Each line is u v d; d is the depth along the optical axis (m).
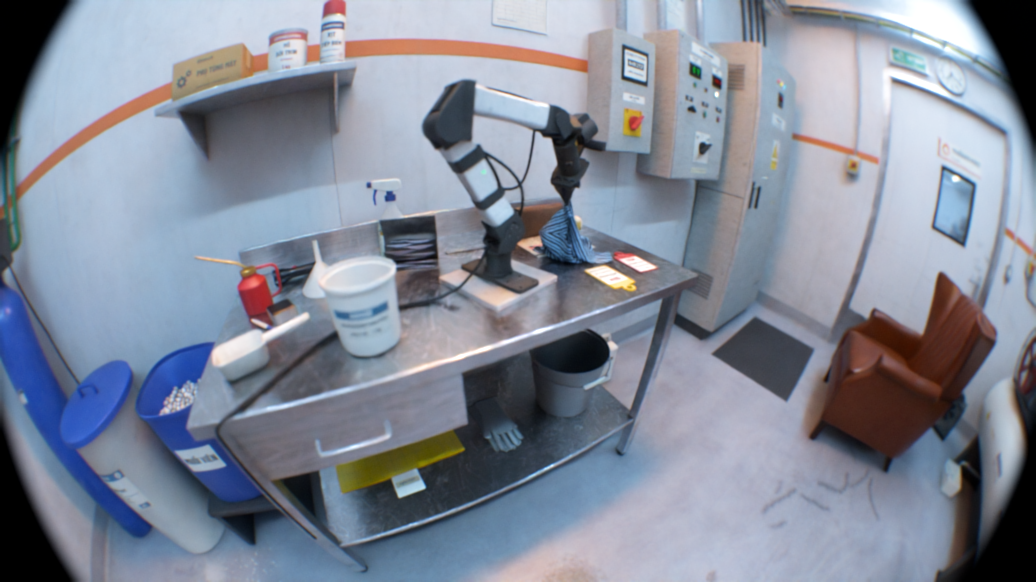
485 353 0.545
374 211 0.947
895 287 1.287
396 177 0.939
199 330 0.740
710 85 1.195
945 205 4.318
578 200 1.342
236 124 0.606
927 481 0.509
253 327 0.557
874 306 1.475
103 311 0.463
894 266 1.277
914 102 0.744
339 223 0.902
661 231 1.734
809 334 1.962
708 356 1.821
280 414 0.387
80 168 0.265
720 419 1.362
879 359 0.812
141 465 0.403
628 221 1.555
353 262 0.543
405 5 0.696
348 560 0.660
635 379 1.673
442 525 0.949
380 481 0.849
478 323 0.612
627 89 1.060
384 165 0.903
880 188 1.237
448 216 1.060
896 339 0.995
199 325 0.736
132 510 0.404
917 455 0.696
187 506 0.539
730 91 1.346
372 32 0.695
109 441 0.304
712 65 1.151
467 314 0.639
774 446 1.148
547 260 0.897
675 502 1.002
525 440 1.040
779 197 1.786
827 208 1.688
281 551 0.705
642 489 1.077
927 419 0.543
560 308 0.666
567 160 0.725
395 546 0.847
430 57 0.818
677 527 0.902
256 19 0.487
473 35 0.843
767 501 0.903
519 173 1.152
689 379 1.647
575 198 1.329
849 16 0.825
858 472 0.837
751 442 1.201
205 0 0.344
